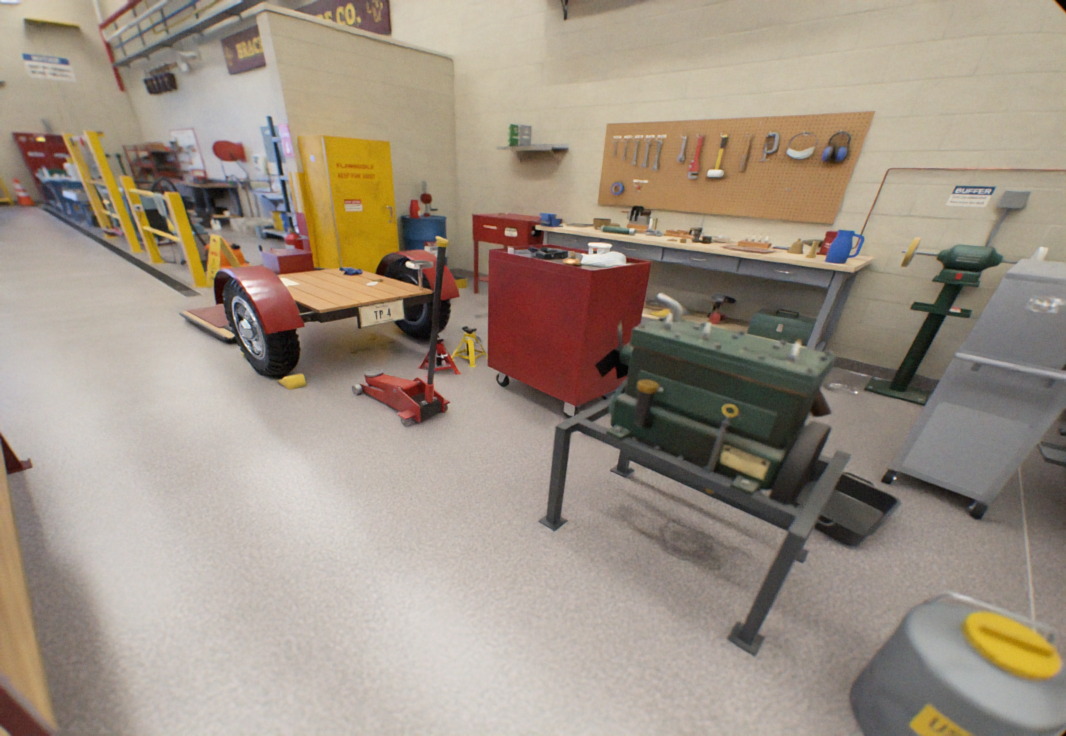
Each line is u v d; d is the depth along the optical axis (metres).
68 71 11.598
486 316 4.229
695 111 3.412
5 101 11.062
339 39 3.951
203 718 1.087
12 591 1.158
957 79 2.512
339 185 3.965
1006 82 2.402
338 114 4.163
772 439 1.212
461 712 1.116
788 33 2.911
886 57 2.661
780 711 1.149
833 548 1.673
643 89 3.603
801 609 1.426
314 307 2.588
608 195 4.095
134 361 2.981
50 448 2.061
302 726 1.078
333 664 1.211
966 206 2.652
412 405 2.340
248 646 1.249
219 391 2.636
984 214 2.616
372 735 1.065
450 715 1.109
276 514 1.724
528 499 1.867
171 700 1.121
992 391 1.724
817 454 1.287
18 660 1.000
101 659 1.206
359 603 1.384
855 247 3.009
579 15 3.736
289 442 2.178
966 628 0.957
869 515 1.846
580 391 2.322
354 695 1.143
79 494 1.787
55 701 1.108
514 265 2.338
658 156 3.662
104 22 11.106
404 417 2.315
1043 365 1.614
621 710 1.134
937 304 2.703
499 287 2.478
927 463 1.942
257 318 2.504
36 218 9.405
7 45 10.721
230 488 1.851
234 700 1.125
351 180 4.021
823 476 1.311
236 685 1.156
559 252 2.331
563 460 1.578
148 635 1.270
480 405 2.608
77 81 11.771
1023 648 0.913
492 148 4.812
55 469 1.925
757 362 1.164
